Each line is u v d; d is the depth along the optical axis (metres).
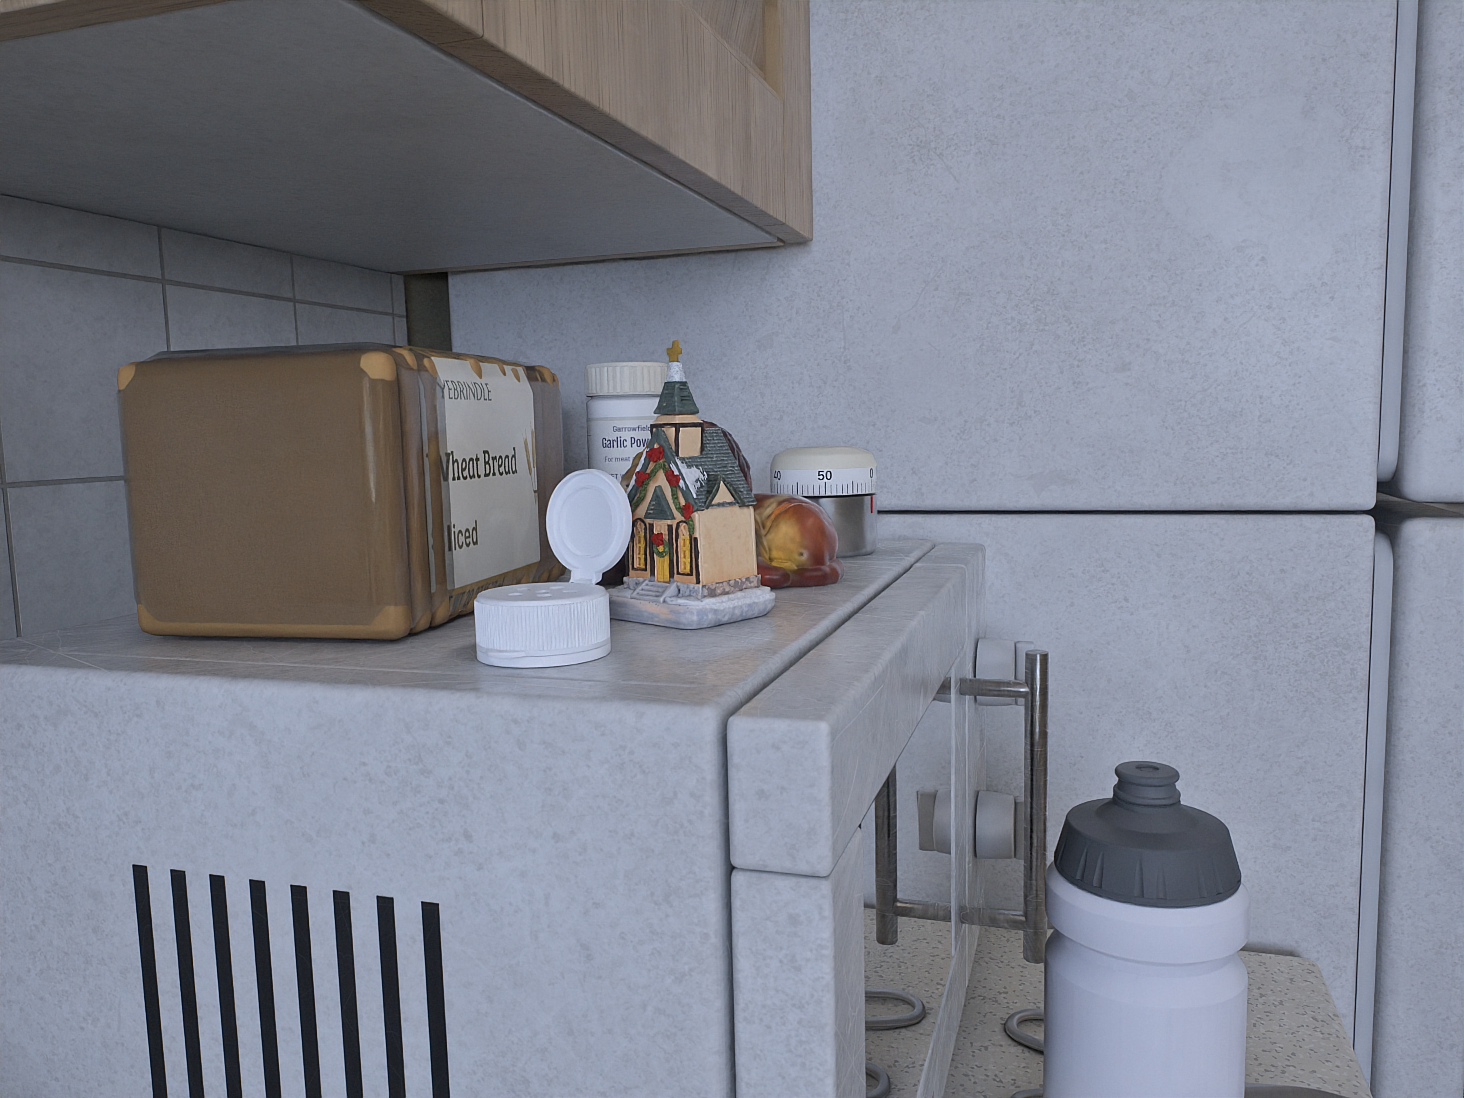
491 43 0.346
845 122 0.742
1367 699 0.688
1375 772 0.698
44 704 0.376
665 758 0.305
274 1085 0.363
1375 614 0.688
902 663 0.400
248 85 0.377
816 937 0.298
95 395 0.582
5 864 0.391
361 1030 0.350
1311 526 0.683
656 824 0.309
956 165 0.723
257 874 0.356
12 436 0.537
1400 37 0.648
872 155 0.739
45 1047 0.396
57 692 0.374
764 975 0.304
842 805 0.307
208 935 0.365
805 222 0.715
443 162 0.492
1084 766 0.742
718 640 0.395
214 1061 0.371
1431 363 0.653
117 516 0.596
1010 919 0.580
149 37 0.330
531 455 0.508
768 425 0.783
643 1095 0.320
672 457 0.425
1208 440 0.695
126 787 0.369
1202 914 0.396
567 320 0.822
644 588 0.438
